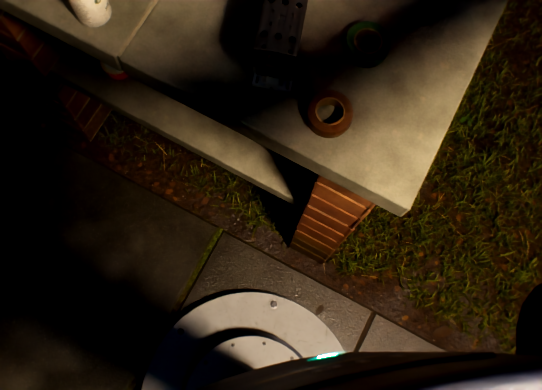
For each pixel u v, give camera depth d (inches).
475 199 60.89
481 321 58.40
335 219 42.24
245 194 60.06
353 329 57.51
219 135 46.70
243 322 55.27
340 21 31.04
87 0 27.93
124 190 60.18
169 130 46.59
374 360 7.30
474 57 30.87
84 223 58.99
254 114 29.27
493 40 67.65
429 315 58.34
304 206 45.64
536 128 64.79
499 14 31.71
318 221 44.67
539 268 60.31
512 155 63.71
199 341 54.56
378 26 30.23
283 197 46.34
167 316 56.97
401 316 58.16
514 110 64.69
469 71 30.62
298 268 58.94
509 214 61.79
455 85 30.34
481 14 31.64
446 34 31.17
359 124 29.42
